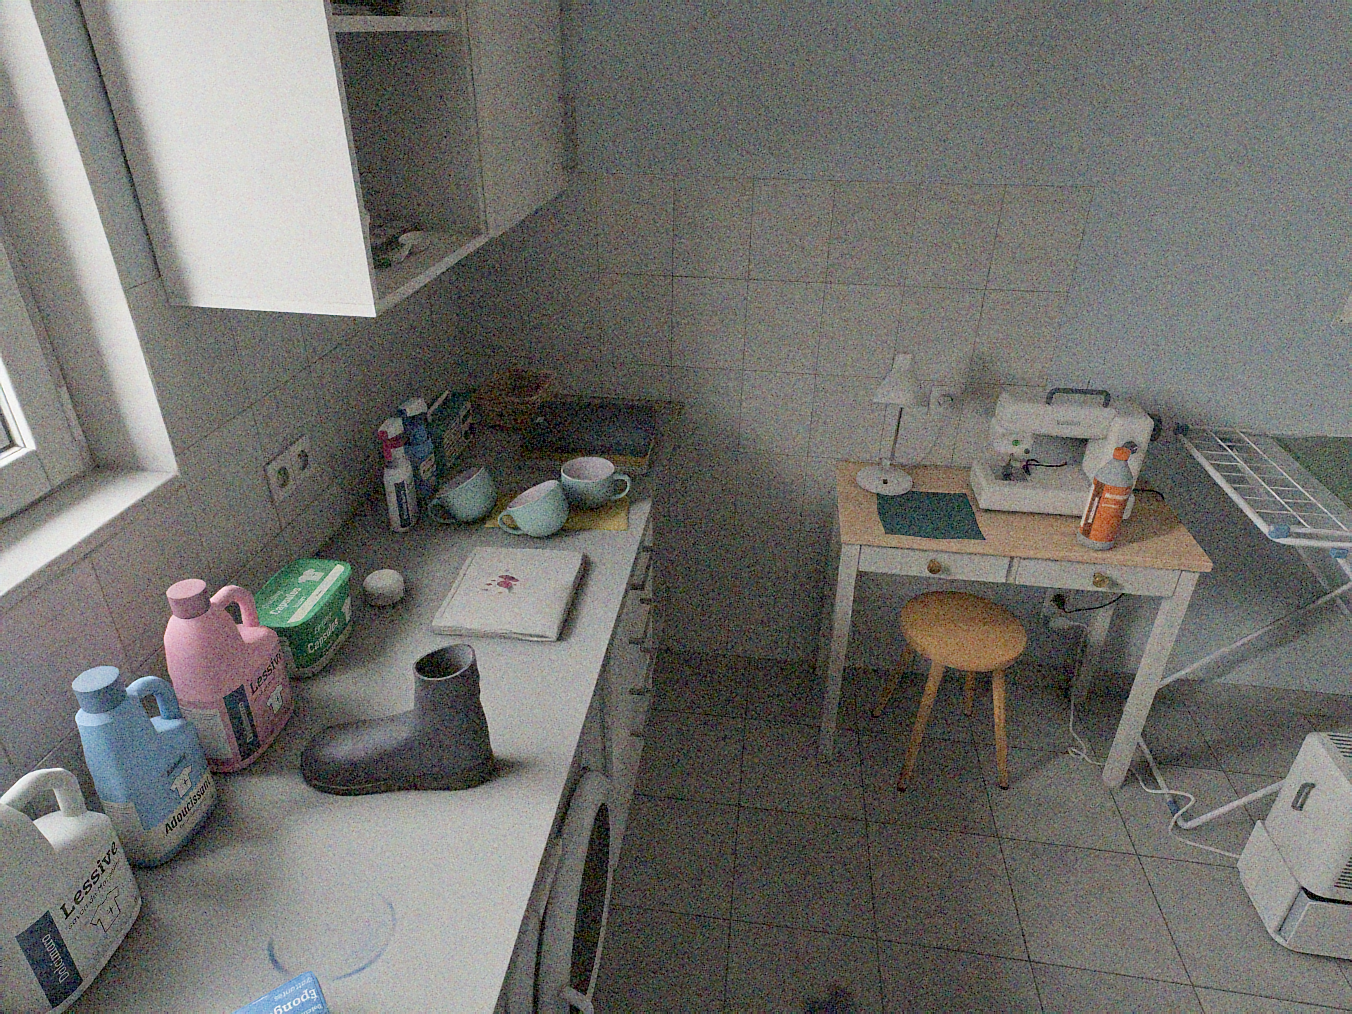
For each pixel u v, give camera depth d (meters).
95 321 1.215
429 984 0.961
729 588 2.736
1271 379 2.218
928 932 2.008
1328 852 1.833
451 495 1.762
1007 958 1.960
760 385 2.395
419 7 1.473
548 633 1.475
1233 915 2.069
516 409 2.330
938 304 2.227
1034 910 2.064
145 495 1.257
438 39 1.492
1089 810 2.327
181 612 1.112
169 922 1.026
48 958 0.900
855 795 2.354
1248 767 2.476
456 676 1.104
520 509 1.714
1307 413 2.248
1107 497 1.988
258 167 1.152
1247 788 2.408
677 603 2.790
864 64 1.996
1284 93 1.926
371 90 1.546
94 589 1.170
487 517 1.854
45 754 1.116
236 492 1.457
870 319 2.268
